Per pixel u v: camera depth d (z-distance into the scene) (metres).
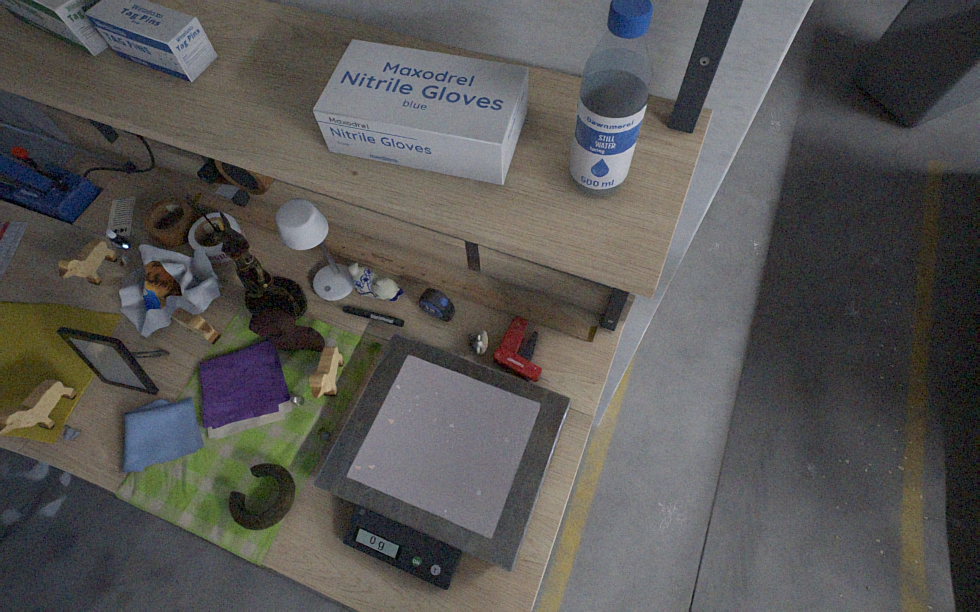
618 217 0.627
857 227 2.322
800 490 1.857
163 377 1.169
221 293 1.257
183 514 1.038
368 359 1.171
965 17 2.242
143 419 1.096
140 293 1.249
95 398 1.152
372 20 0.807
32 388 1.166
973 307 2.141
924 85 2.422
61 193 1.345
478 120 0.612
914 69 2.432
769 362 2.066
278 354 1.183
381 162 0.675
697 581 1.744
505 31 0.737
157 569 1.809
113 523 1.879
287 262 1.290
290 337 1.098
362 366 1.164
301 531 1.022
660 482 1.884
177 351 1.195
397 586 0.975
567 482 1.046
